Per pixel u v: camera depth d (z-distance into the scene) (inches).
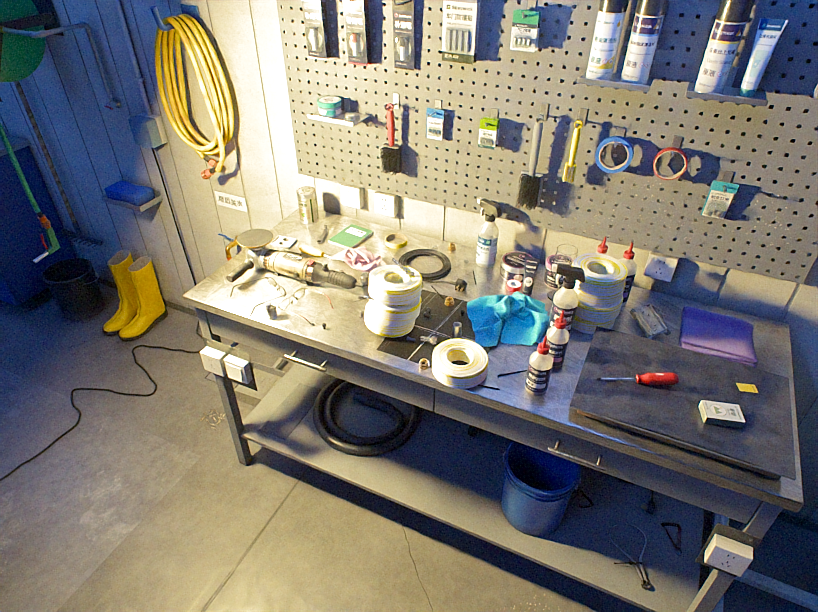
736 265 68.00
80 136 110.05
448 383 61.01
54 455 97.82
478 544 85.11
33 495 91.72
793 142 60.33
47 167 120.30
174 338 121.70
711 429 54.67
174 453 98.08
